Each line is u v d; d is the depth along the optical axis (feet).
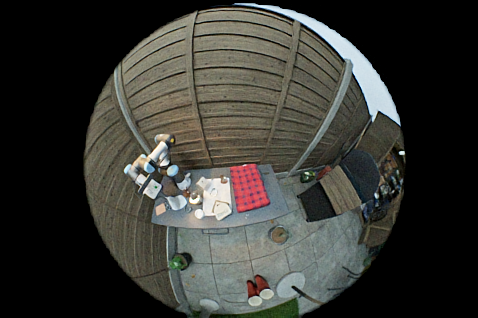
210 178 2.200
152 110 1.021
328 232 2.395
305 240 2.374
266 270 1.670
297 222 2.988
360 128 2.238
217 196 1.895
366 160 0.831
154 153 1.010
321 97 1.373
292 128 2.190
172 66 0.574
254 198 1.648
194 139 1.959
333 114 1.634
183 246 1.932
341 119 1.895
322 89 1.184
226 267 1.711
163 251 1.207
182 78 0.837
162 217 1.272
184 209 1.508
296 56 0.687
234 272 1.596
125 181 0.824
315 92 1.292
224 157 2.684
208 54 0.633
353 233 1.770
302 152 3.137
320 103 1.521
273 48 0.624
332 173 1.891
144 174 1.518
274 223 3.005
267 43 0.547
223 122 1.795
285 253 2.107
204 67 0.806
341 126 2.179
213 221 1.505
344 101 1.274
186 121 1.538
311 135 2.484
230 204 1.805
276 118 1.844
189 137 1.873
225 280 1.315
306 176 4.031
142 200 1.270
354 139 3.070
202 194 1.875
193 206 1.643
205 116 1.572
